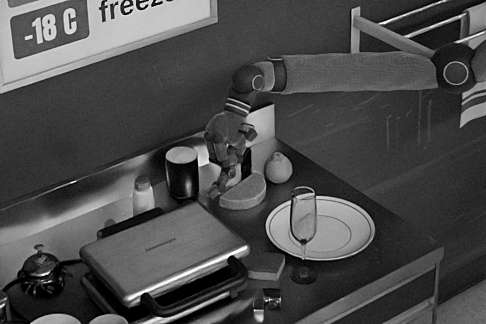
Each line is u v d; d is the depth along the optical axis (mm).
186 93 2799
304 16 2952
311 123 3097
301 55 2693
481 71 2557
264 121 2954
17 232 2601
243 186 2724
